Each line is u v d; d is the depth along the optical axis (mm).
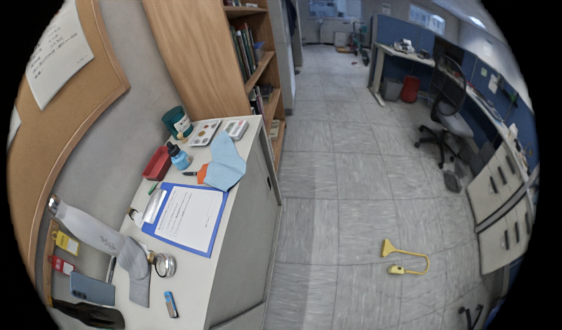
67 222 124
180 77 513
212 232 302
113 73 257
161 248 289
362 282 710
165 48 406
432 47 1079
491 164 440
